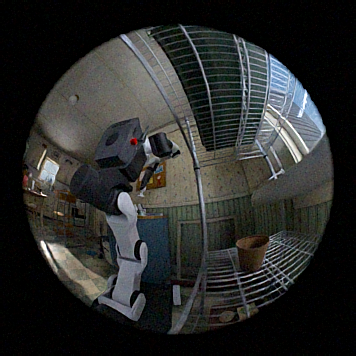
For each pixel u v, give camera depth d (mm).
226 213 755
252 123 207
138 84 751
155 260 544
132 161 367
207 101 170
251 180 676
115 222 332
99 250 783
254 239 159
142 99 1044
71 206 1314
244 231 611
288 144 162
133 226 398
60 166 1196
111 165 325
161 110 1331
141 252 352
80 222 1478
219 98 155
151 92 950
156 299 172
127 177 401
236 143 311
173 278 552
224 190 850
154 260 533
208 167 1006
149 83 781
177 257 679
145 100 1077
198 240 758
